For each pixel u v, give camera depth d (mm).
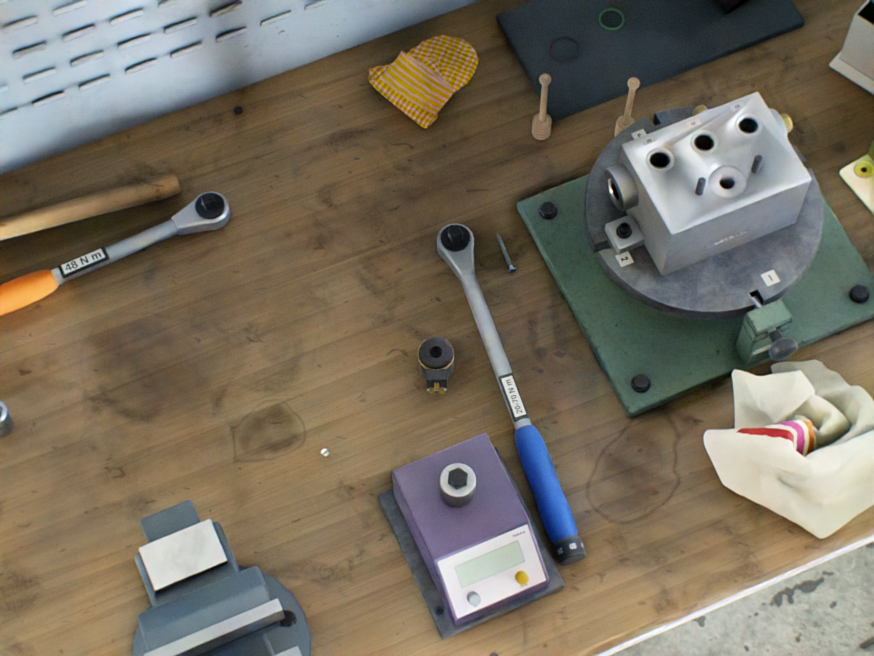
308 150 1989
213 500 1817
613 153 1879
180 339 1893
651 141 1780
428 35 2052
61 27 1801
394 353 1885
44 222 1921
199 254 1935
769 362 1878
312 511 1812
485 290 1915
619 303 1891
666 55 2024
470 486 1711
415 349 1886
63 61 1849
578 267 1909
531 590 1752
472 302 1886
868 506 1808
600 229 1841
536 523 1805
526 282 1919
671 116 1897
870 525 1802
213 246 1939
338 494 1819
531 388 1867
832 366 1875
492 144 1991
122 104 1956
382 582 1780
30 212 1921
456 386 1868
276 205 1960
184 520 1714
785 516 1793
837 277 1902
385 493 1809
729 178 1770
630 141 1781
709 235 1777
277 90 2022
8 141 1929
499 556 1727
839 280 1901
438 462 1753
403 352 1885
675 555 1790
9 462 1836
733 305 1804
